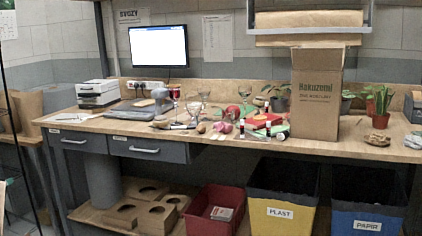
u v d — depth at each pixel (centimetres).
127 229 191.7
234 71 205.9
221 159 229.8
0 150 215.1
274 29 163.7
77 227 227.4
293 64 127.1
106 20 230.0
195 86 212.3
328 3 173.7
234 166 227.5
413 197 186.8
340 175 178.0
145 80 225.5
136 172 264.1
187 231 179.5
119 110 185.4
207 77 214.2
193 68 216.0
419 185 183.3
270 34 167.1
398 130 140.8
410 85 164.2
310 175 184.3
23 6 227.6
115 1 222.5
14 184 233.9
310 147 126.2
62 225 229.6
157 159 160.3
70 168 243.2
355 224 141.9
